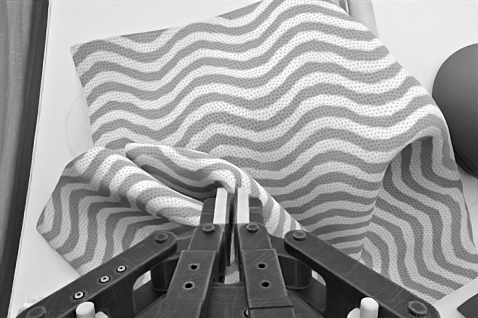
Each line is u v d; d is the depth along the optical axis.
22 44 0.299
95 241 0.264
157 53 0.257
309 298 0.154
